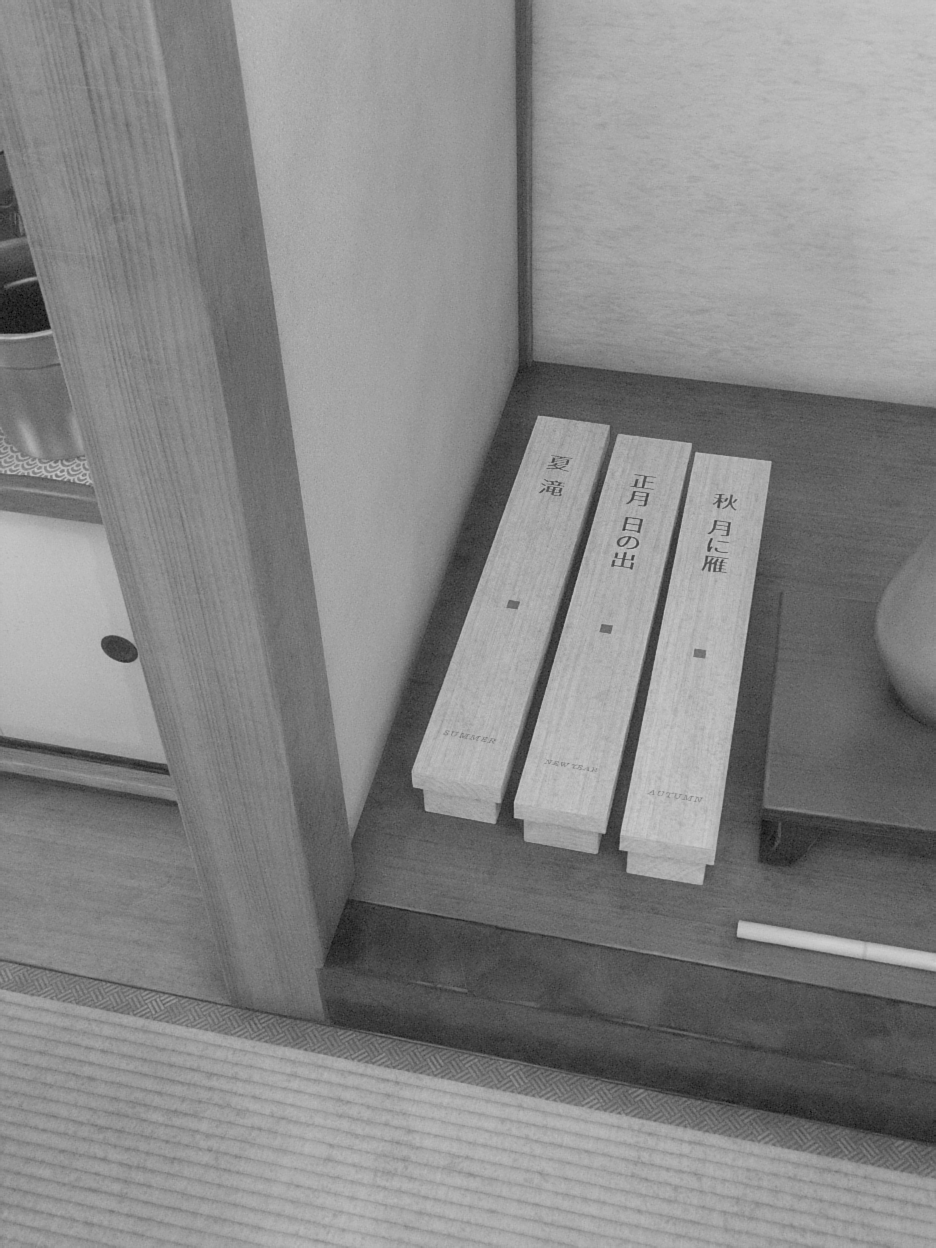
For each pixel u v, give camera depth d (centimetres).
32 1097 157.0
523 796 158.0
